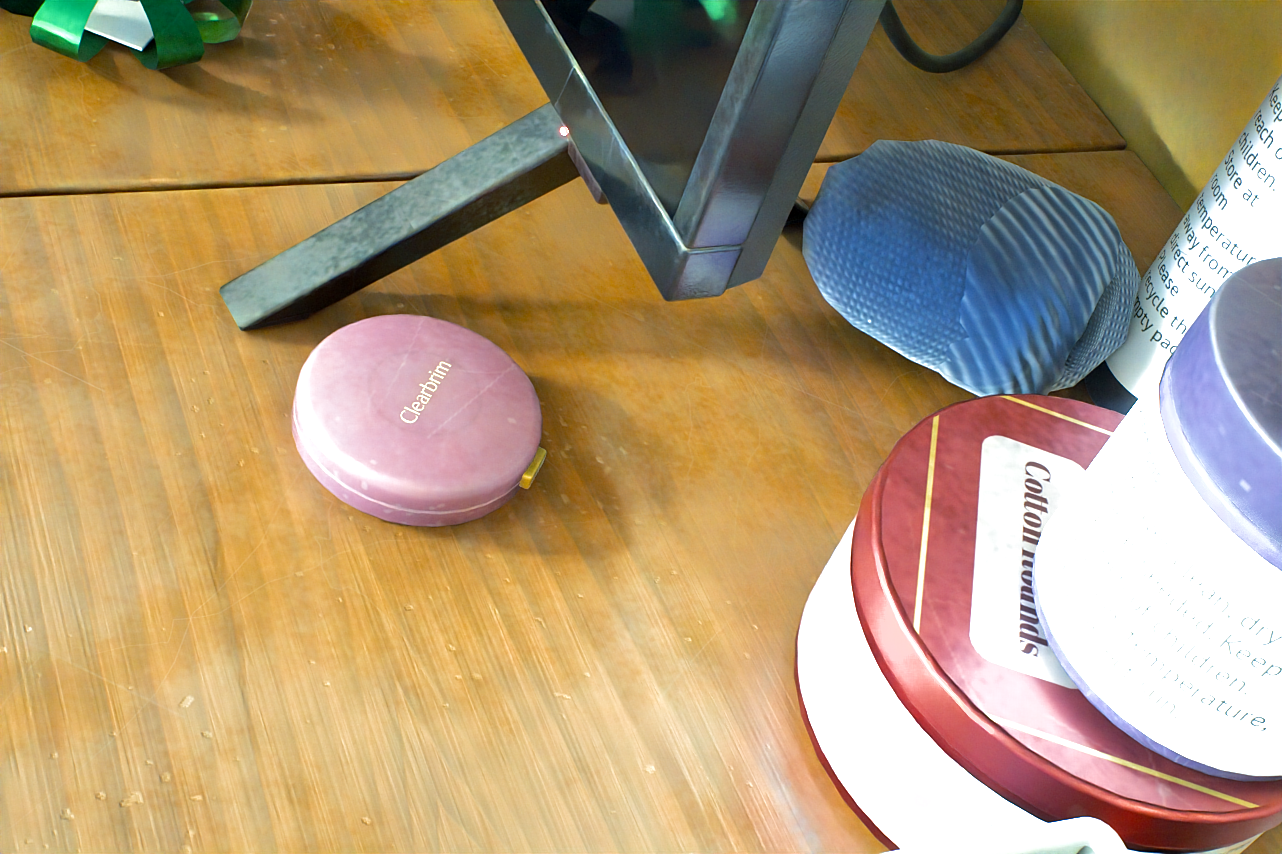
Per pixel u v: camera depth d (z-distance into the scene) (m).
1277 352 0.322
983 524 0.389
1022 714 0.354
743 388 0.483
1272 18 0.596
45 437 0.401
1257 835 0.376
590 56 0.433
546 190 0.460
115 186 0.466
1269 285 0.337
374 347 0.429
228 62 0.515
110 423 0.410
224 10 0.532
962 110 0.618
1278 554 0.311
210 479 0.407
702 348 0.490
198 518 0.398
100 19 0.506
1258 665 0.328
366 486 0.404
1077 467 0.412
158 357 0.428
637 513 0.439
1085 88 0.683
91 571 0.380
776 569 0.440
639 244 0.421
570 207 0.516
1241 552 0.316
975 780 0.361
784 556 0.444
